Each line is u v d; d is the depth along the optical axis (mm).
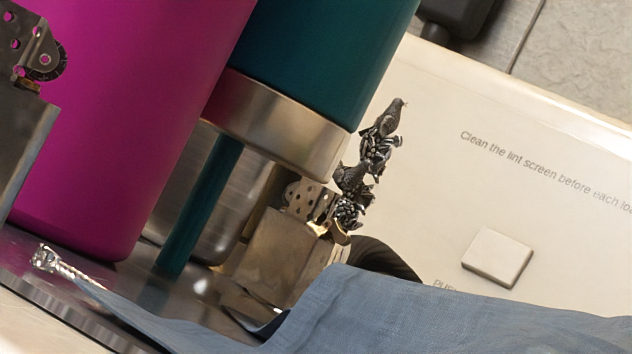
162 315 377
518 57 1138
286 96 488
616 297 848
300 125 492
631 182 877
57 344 279
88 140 413
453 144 922
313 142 497
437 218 902
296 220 589
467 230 893
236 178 621
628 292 848
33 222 411
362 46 497
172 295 441
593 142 899
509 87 932
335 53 492
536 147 905
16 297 312
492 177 904
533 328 341
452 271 884
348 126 508
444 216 902
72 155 412
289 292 578
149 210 443
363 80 503
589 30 1120
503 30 1142
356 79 500
